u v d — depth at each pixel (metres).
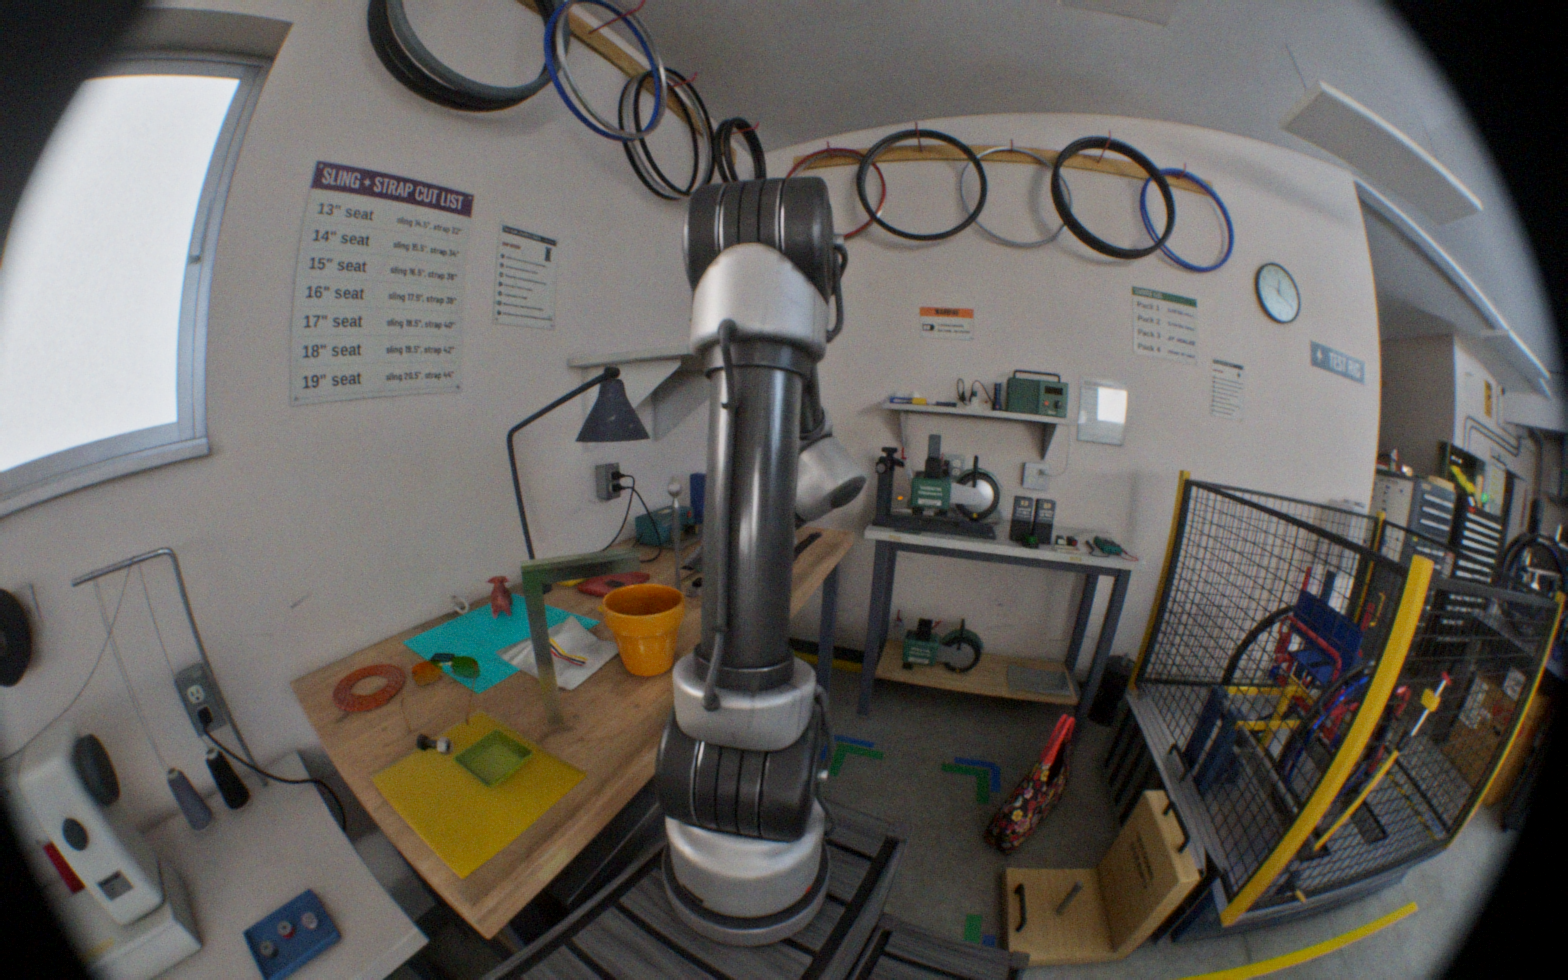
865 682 1.916
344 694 0.546
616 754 0.555
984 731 1.808
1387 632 0.291
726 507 0.294
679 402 1.575
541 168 0.928
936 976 0.409
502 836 0.386
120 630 0.198
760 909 0.325
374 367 0.679
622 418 0.833
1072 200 1.467
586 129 1.016
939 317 1.870
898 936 0.488
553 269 1.076
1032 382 1.626
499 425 1.023
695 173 1.519
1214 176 1.073
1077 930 0.760
